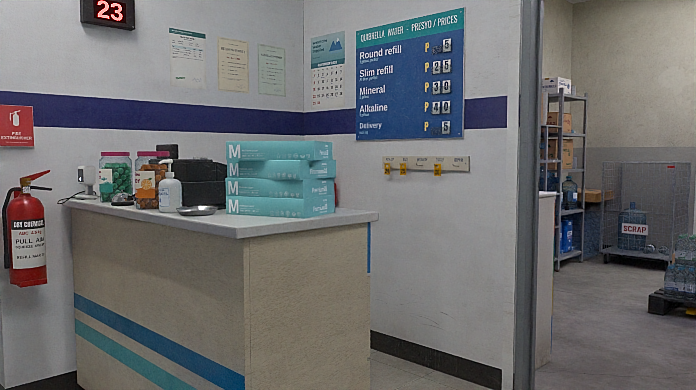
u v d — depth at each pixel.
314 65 3.375
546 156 4.917
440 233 2.776
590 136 6.180
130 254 2.046
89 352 2.398
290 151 1.718
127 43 2.654
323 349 1.761
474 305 2.656
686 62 5.481
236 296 1.557
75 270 2.470
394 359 2.988
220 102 3.037
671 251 5.134
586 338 3.329
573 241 6.376
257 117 3.219
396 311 3.008
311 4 3.369
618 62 5.930
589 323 3.625
